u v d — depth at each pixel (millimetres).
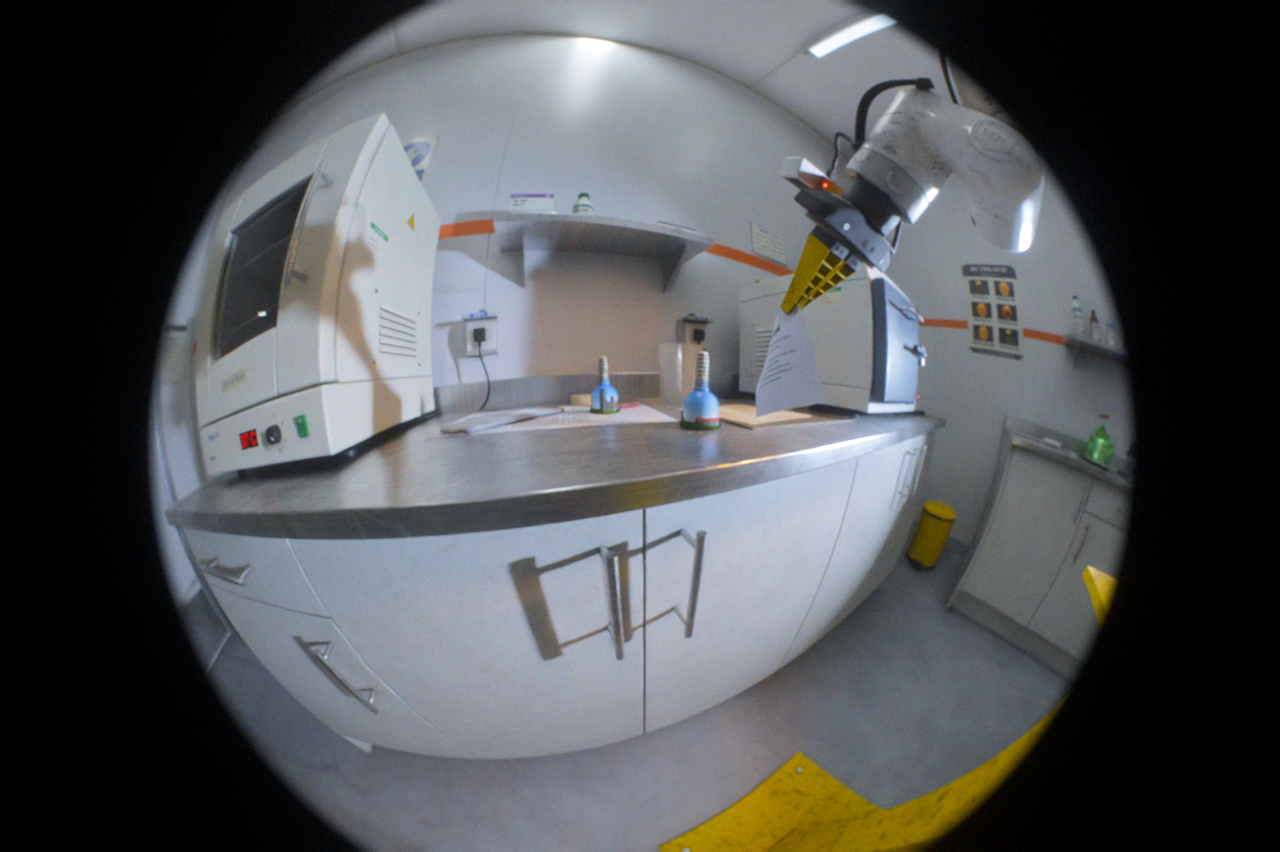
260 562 97
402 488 185
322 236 122
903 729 290
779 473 286
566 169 621
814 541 437
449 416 607
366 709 183
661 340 909
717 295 940
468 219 570
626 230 608
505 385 709
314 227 107
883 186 91
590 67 420
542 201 530
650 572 305
